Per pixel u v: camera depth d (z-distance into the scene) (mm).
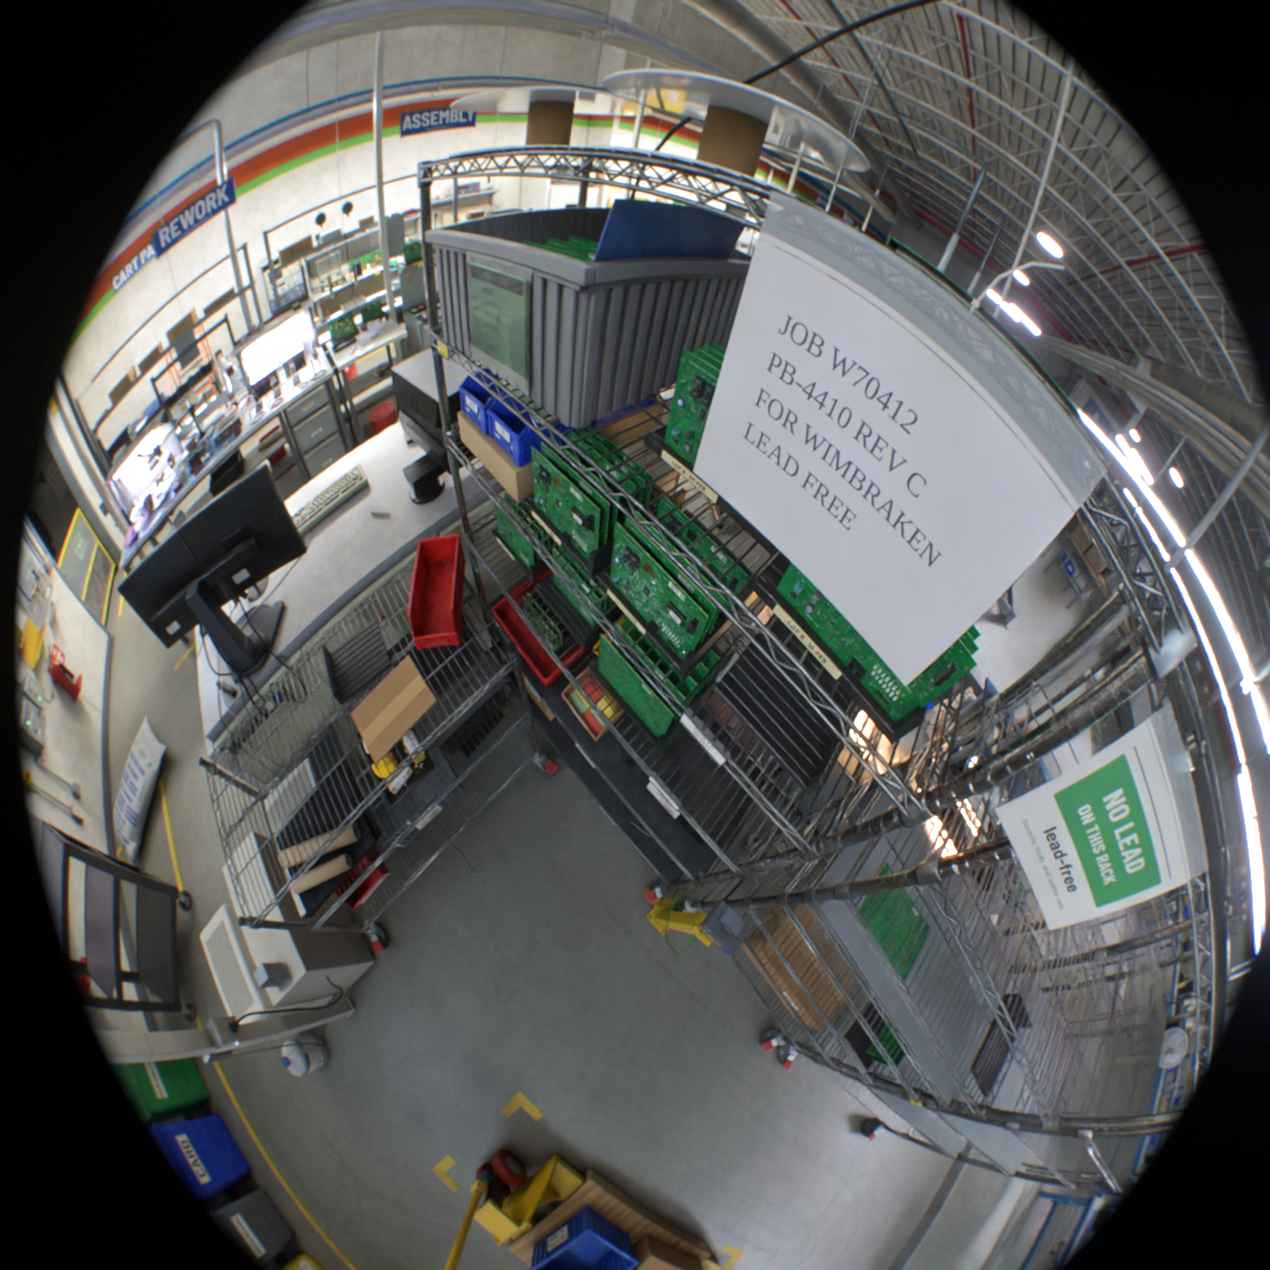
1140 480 2743
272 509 689
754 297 235
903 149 5095
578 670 1419
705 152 270
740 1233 899
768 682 683
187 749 1215
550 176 262
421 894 1468
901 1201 918
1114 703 154
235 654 740
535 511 749
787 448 291
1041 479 152
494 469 767
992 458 175
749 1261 789
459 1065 1153
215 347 1768
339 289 2575
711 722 1298
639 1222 857
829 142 207
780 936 1195
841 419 245
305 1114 692
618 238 328
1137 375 827
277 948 735
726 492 362
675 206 329
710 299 521
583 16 607
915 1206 873
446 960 1368
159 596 465
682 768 1208
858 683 397
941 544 233
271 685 854
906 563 263
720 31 2398
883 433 227
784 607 420
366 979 1196
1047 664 490
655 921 1664
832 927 699
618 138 3648
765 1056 1427
